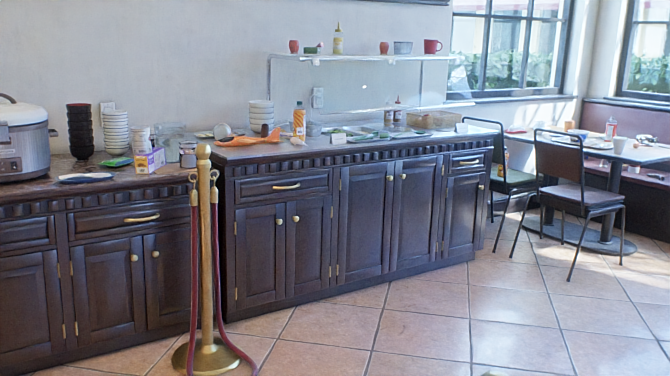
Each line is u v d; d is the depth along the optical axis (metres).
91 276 2.551
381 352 2.795
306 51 3.383
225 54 3.343
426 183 3.506
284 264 3.067
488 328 3.055
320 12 3.620
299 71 3.630
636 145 4.056
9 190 2.306
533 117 4.958
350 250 3.295
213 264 2.615
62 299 2.502
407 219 3.485
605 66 5.128
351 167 3.169
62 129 2.959
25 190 2.313
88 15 2.909
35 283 2.428
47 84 2.877
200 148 2.441
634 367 2.734
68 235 2.458
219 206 2.866
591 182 4.824
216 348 2.691
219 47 3.315
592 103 5.200
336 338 2.909
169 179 2.608
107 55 2.999
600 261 4.020
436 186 3.555
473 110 4.544
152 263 2.687
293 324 3.034
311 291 3.207
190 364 2.566
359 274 3.370
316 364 2.678
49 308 2.479
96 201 2.494
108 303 2.617
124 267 2.622
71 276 2.510
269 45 3.481
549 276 3.741
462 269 3.811
